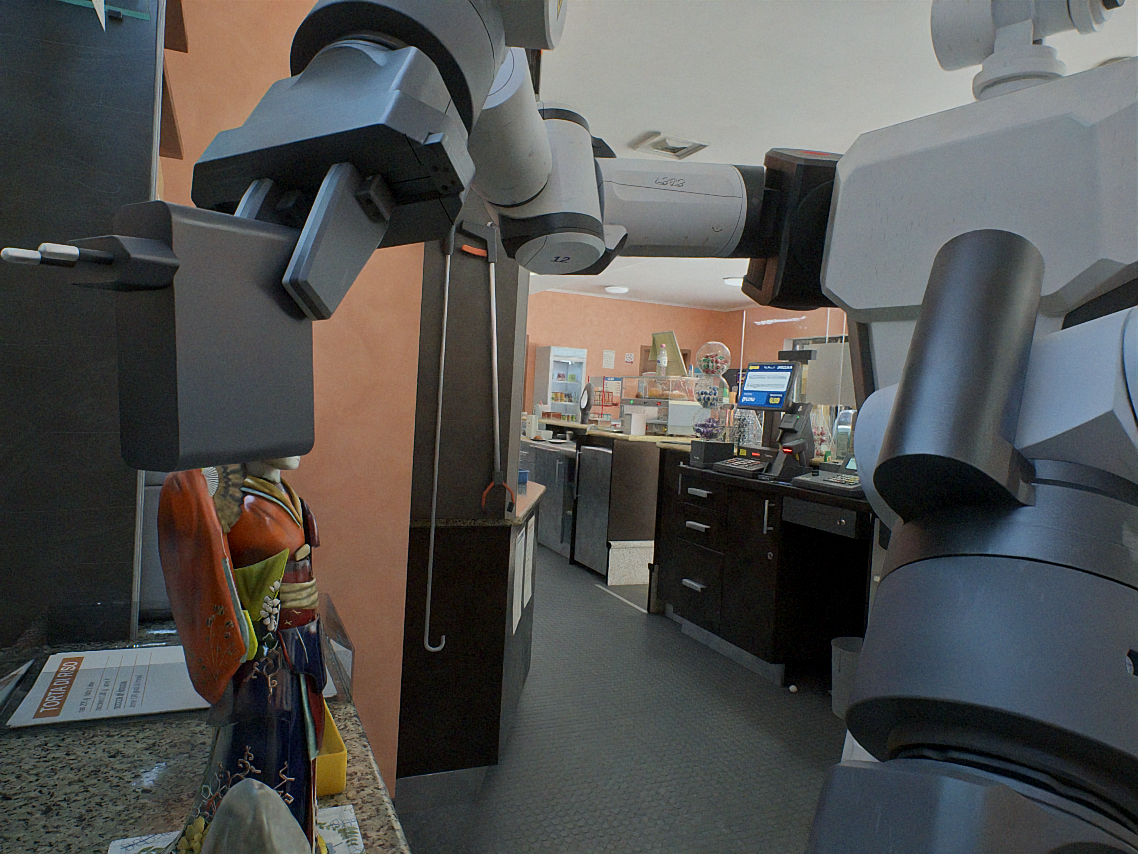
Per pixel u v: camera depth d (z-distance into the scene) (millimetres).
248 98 1868
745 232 740
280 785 513
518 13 414
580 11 2371
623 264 6671
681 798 2320
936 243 565
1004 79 588
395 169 301
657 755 2595
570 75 2844
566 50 2642
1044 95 528
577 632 3915
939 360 230
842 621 3429
